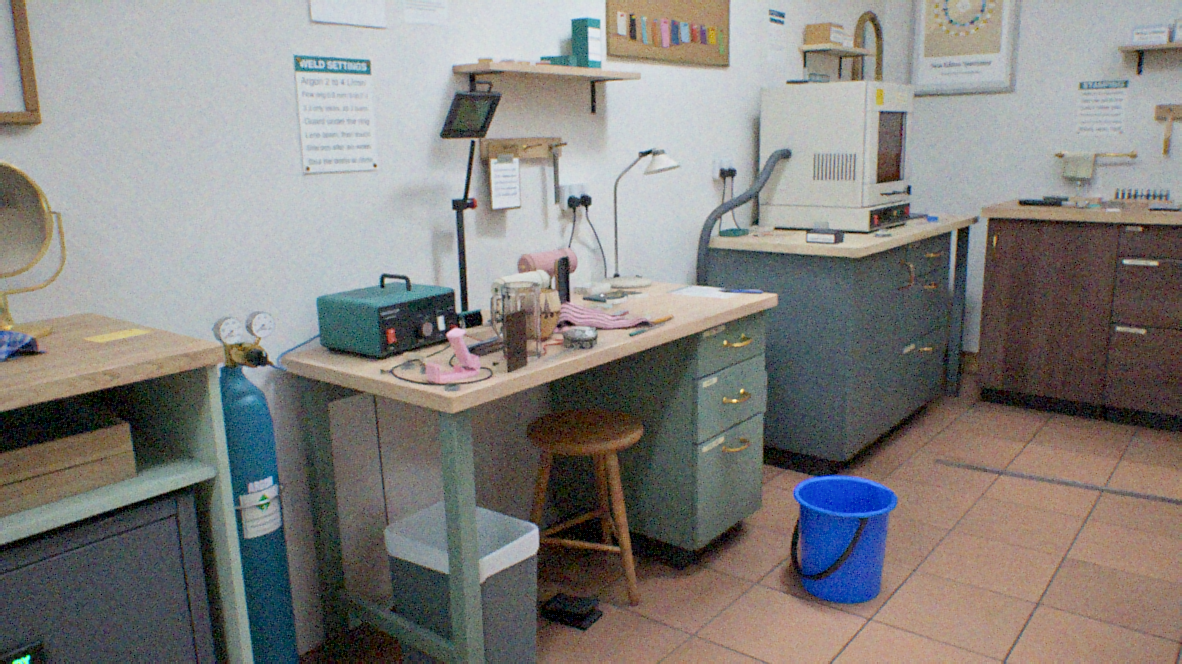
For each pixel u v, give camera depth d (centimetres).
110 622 134.6
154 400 153.0
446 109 233.2
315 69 201.0
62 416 153.0
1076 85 406.2
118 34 167.2
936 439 360.0
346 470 221.5
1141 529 273.9
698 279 317.1
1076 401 384.0
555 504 281.4
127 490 133.2
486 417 258.7
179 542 142.1
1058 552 260.5
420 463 240.6
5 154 154.8
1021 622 223.8
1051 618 225.2
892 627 223.3
